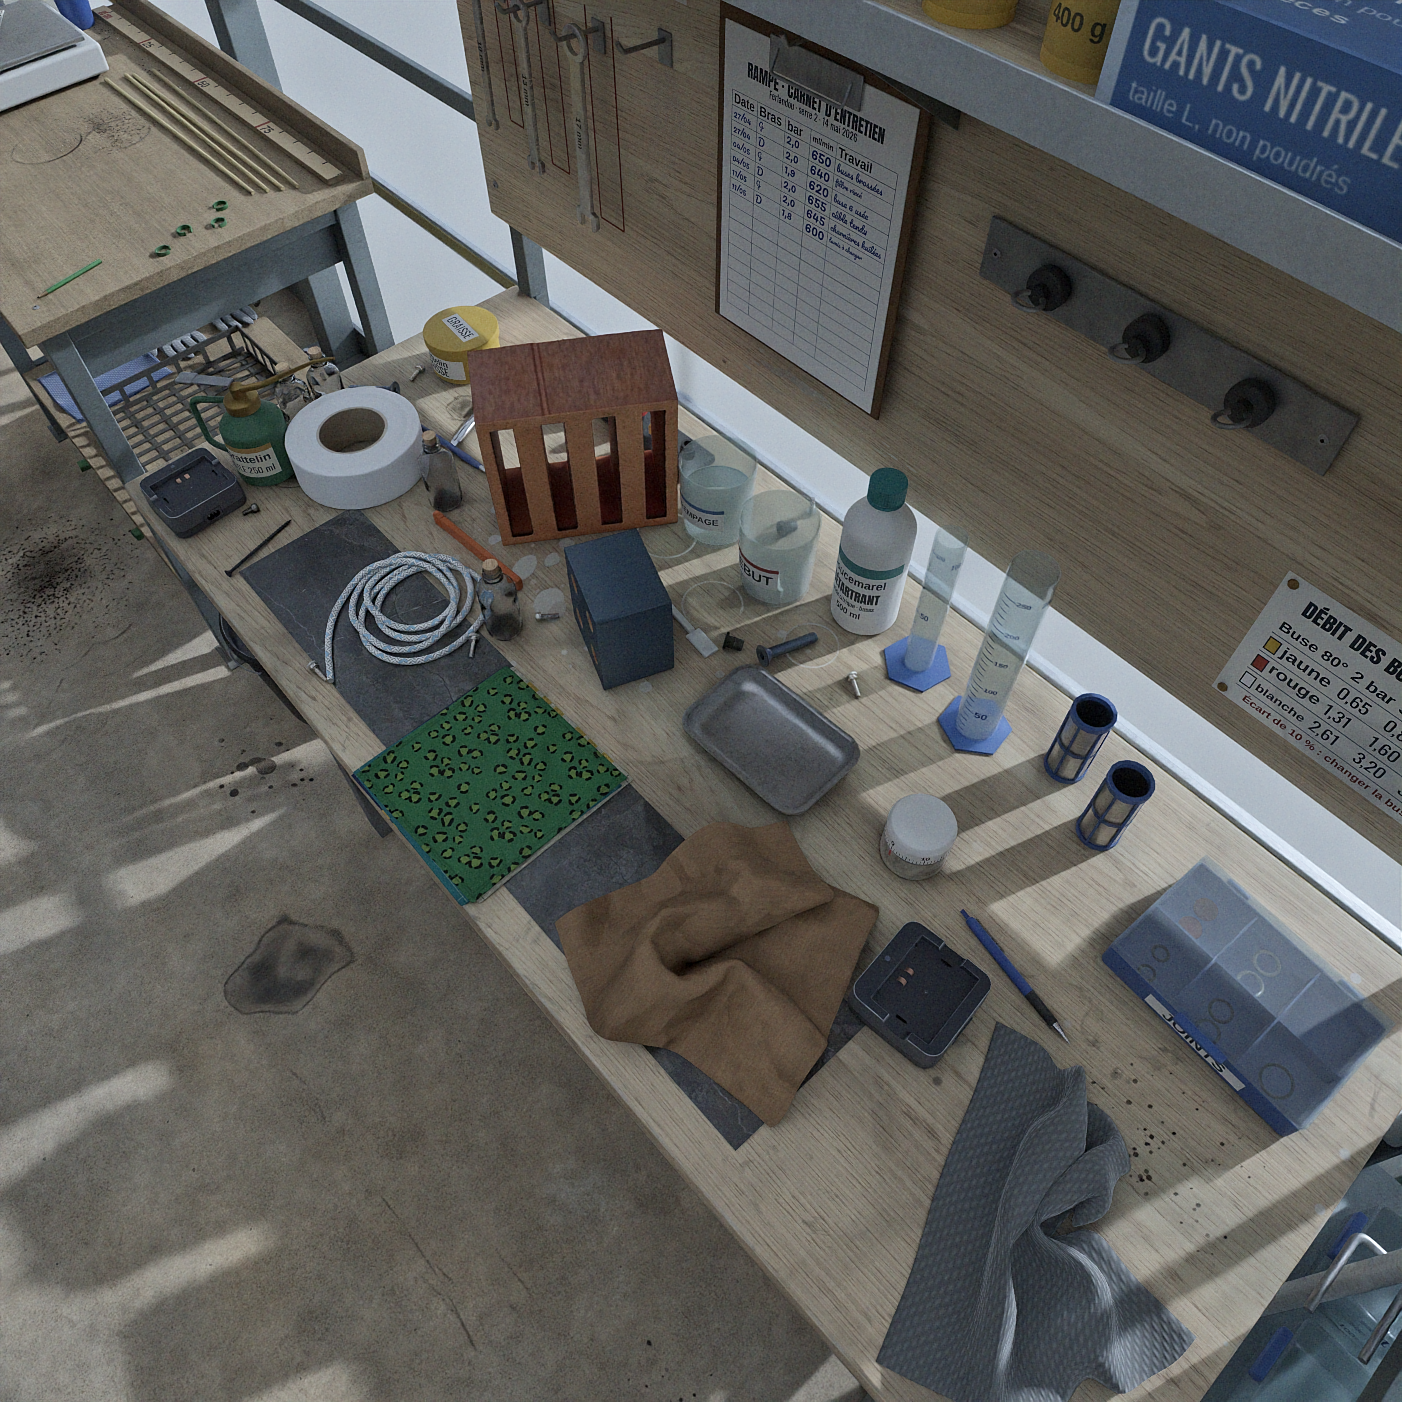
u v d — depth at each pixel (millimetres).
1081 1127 784
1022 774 1011
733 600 1133
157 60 1941
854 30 571
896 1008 851
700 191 1013
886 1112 832
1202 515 786
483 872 944
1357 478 673
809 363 1013
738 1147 816
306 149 1714
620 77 1003
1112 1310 721
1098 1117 824
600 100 1047
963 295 841
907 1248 775
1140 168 494
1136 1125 825
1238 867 955
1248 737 875
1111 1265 760
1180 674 895
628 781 1002
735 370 1141
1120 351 752
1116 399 786
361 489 1183
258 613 1120
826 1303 754
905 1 587
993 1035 864
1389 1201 1114
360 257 1790
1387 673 736
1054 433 852
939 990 860
